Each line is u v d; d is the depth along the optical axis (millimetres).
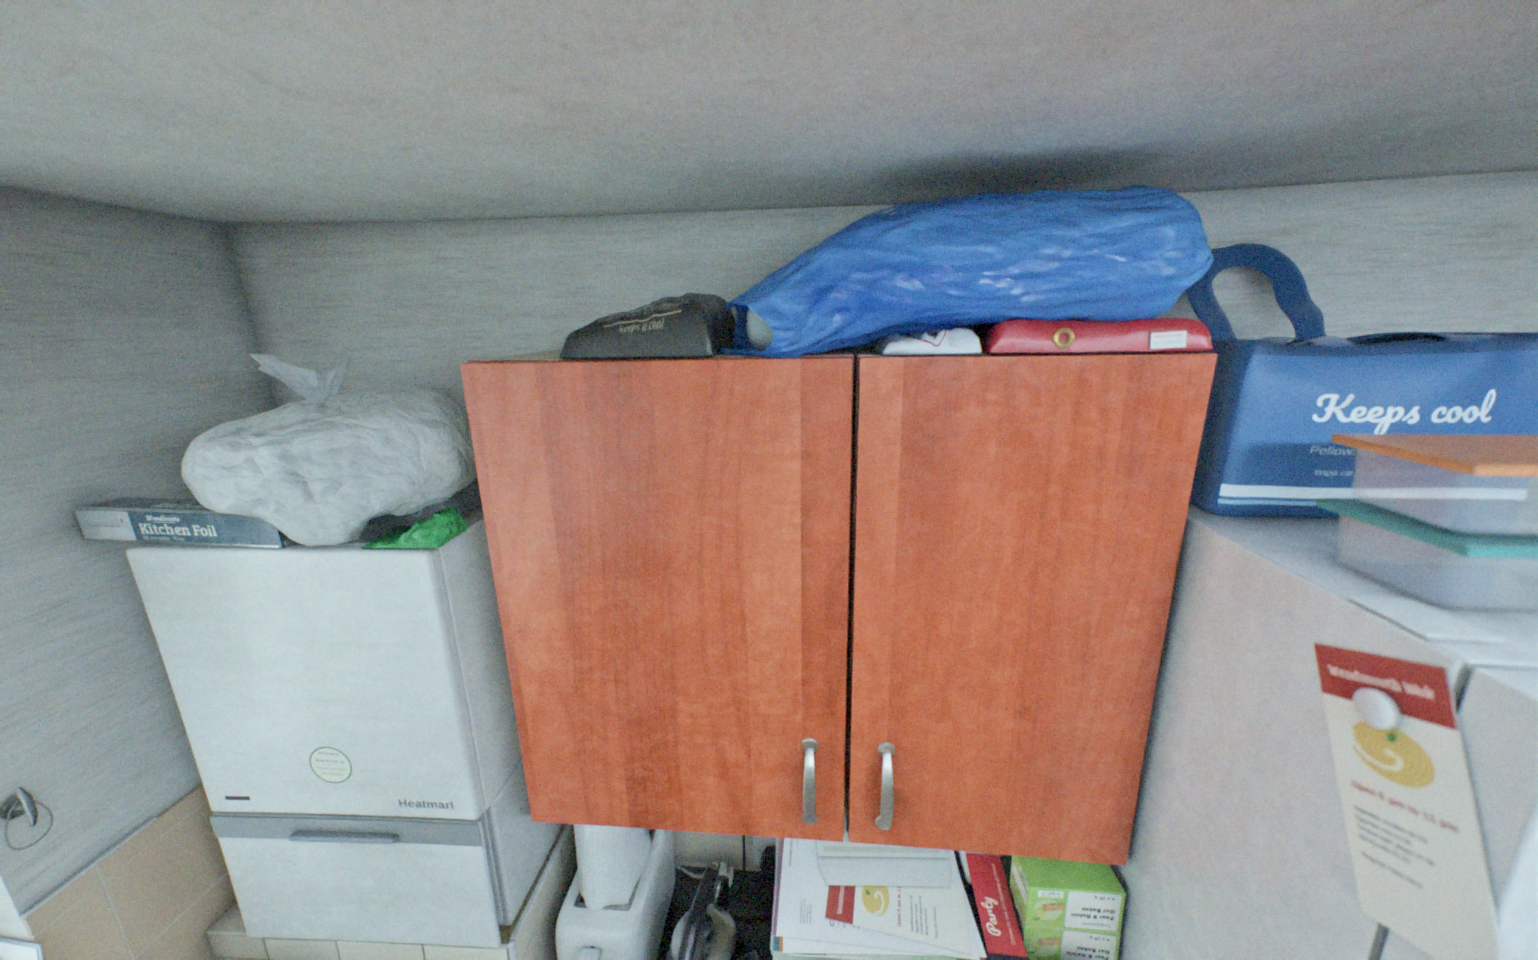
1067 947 836
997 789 780
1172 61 409
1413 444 496
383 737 827
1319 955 517
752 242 921
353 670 799
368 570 754
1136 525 666
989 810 790
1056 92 454
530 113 475
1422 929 431
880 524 693
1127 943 819
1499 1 351
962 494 674
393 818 871
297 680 812
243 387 1017
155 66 399
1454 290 856
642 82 417
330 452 701
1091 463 651
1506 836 381
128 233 862
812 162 638
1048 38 367
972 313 629
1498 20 375
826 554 710
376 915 922
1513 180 816
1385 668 450
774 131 530
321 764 849
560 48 365
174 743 927
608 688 793
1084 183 769
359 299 1005
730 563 725
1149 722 753
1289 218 847
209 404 964
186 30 350
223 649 808
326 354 1038
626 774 831
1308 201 840
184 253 931
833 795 807
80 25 346
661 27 341
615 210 890
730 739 798
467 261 970
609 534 730
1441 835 417
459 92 432
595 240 942
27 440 760
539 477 717
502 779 915
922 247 600
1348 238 848
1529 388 614
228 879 1010
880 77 417
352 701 814
